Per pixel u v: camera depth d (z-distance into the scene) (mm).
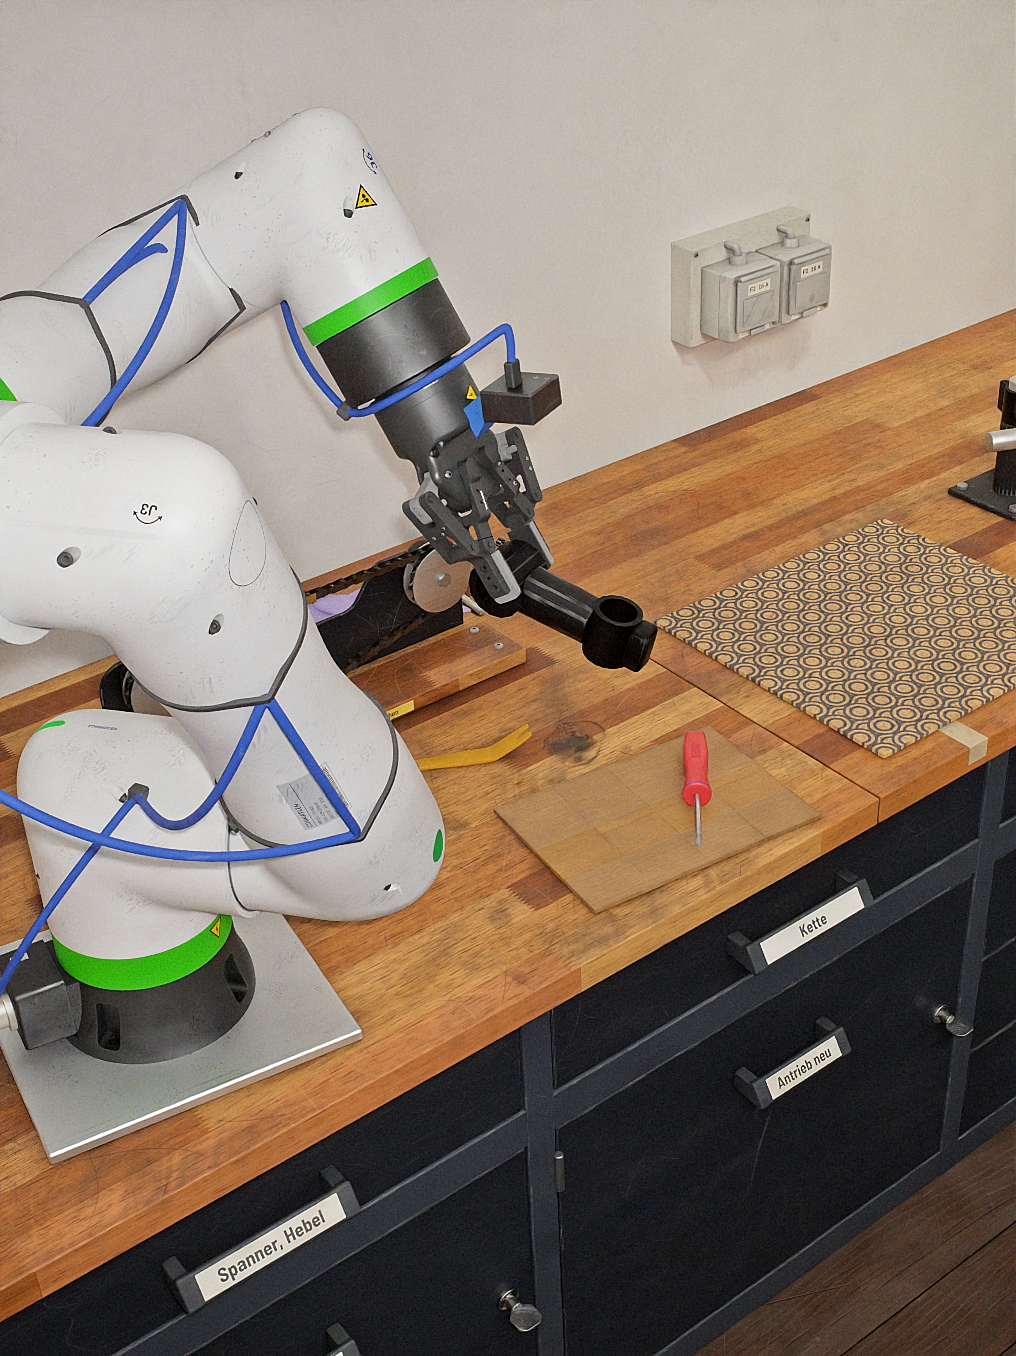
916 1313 2111
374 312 1209
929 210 2388
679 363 2219
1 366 994
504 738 1668
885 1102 1900
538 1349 1677
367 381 1229
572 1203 1608
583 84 1951
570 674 1779
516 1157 1525
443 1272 1529
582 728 1697
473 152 1900
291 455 1917
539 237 2002
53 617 876
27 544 851
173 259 1208
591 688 1756
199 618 872
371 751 1095
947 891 1793
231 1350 1396
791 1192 1854
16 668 1816
